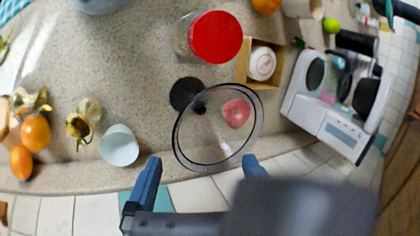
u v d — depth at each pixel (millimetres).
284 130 626
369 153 661
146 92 296
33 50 105
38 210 119
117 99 269
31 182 142
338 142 352
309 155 531
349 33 439
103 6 139
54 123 201
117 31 205
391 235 110
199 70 331
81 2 112
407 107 529
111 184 253
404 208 125
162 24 242
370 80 291
